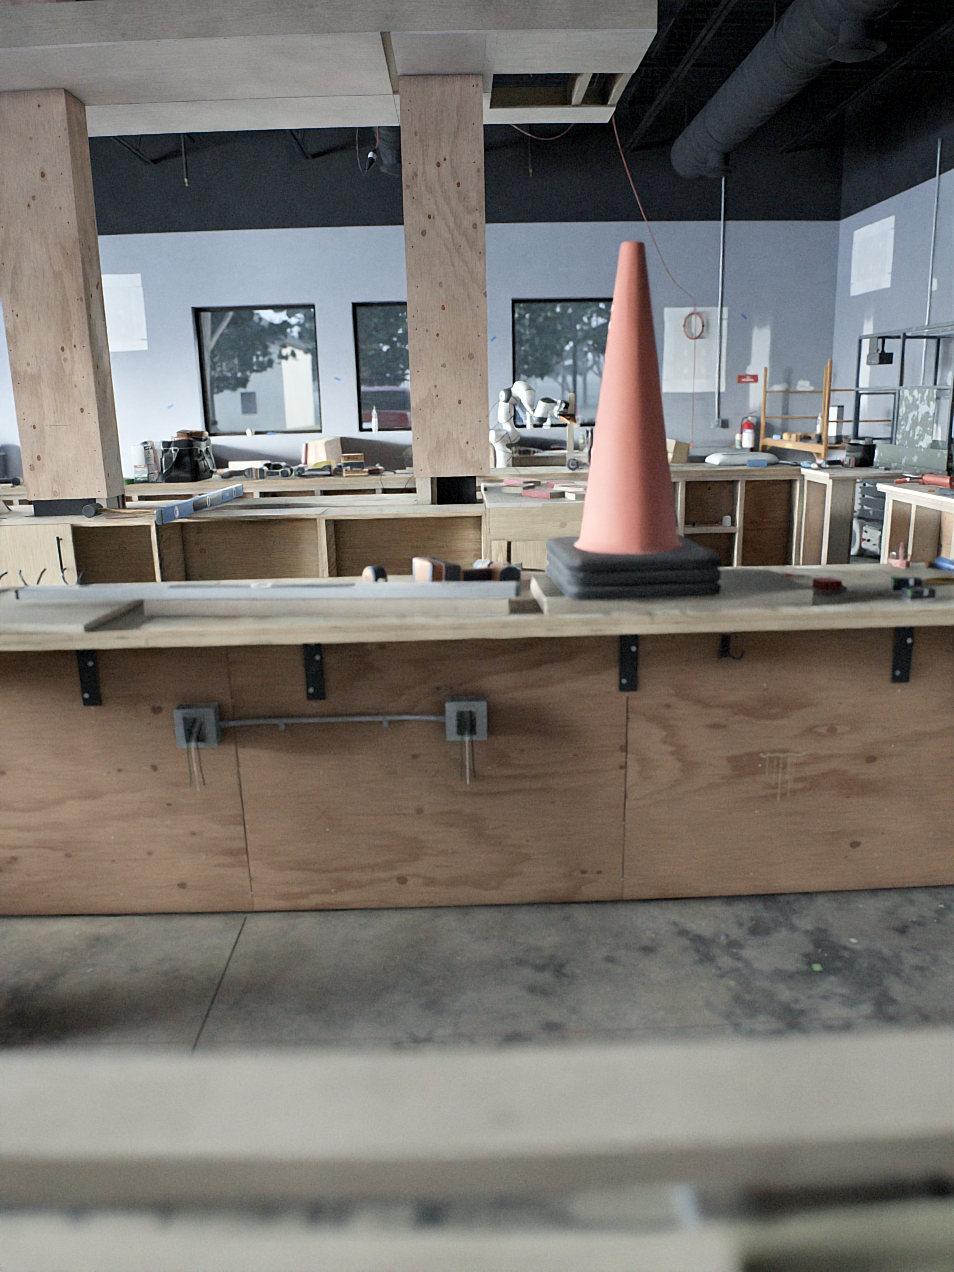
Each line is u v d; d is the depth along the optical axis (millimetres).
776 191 9550
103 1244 468
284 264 9631
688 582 1951
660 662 2356
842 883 2538
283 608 2025
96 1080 589
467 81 3544
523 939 2376
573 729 2398
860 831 2497
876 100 7844
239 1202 648
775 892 2540
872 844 2509
